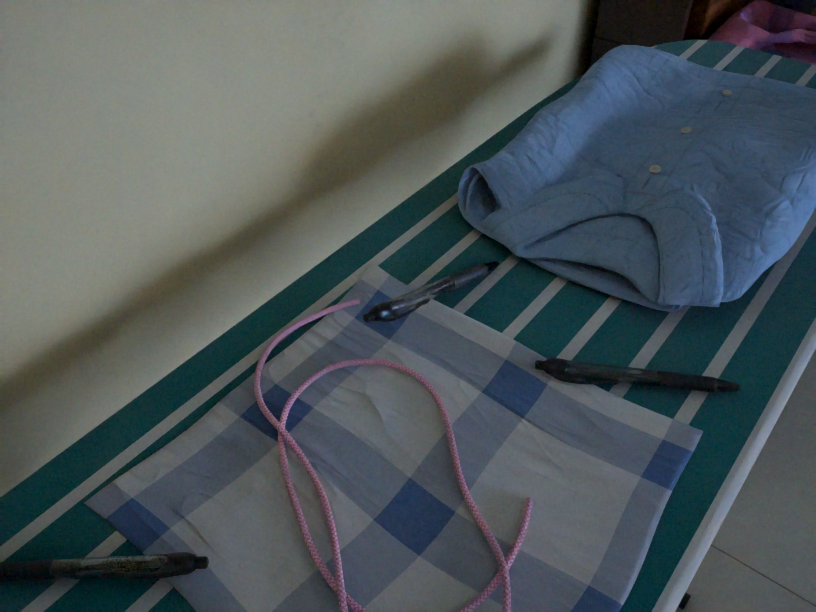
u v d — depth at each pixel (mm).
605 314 564
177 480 458
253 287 735
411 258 616
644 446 473
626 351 535
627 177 638
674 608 401
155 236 607
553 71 1066
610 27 1058
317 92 689
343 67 703
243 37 592
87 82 502
